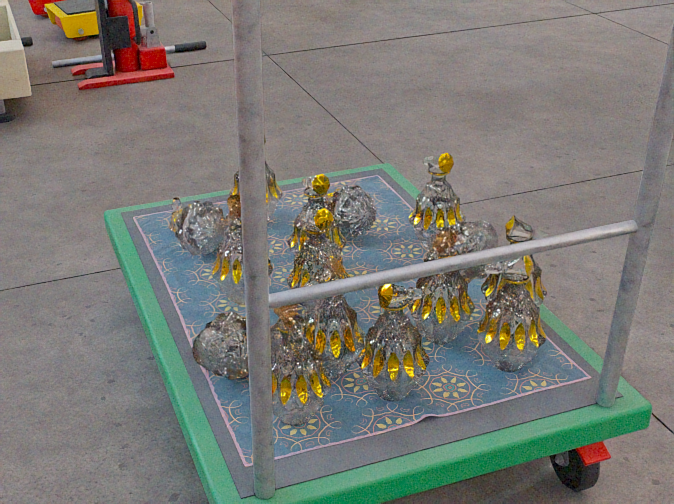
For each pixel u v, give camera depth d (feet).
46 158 8.375
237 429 4.210
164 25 12.017
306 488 3.891
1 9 10.287
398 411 4.298
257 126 2.972
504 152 8.302
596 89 9.660
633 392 4.403
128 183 7.885
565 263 6.597
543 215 7.238
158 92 9.827
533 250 3.678
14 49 8.865
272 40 11.362
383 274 3.498
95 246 6.940
